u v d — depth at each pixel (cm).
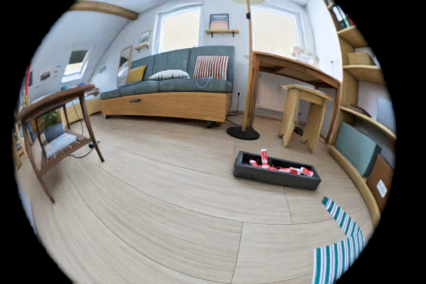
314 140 63.1
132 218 26.8
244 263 16.9
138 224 25.5
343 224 13.4
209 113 94.7
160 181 43.3
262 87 137.3
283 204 32.5
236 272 14.9
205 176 47.6
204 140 79.2
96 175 39.7
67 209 18.1
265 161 48.2
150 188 39.4
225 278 13.6
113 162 50.8
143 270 13.3
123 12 85.4
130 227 23.9
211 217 30.6
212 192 39.9
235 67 143.7
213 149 68.5
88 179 36.1
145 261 15.9
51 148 22.6
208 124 99.2
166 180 44.2
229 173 49.6
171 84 92.0
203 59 120.9
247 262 17.0
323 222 20.0
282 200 34.2
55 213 12.2
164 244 21.6
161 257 18.0
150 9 112.5
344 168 42.4
